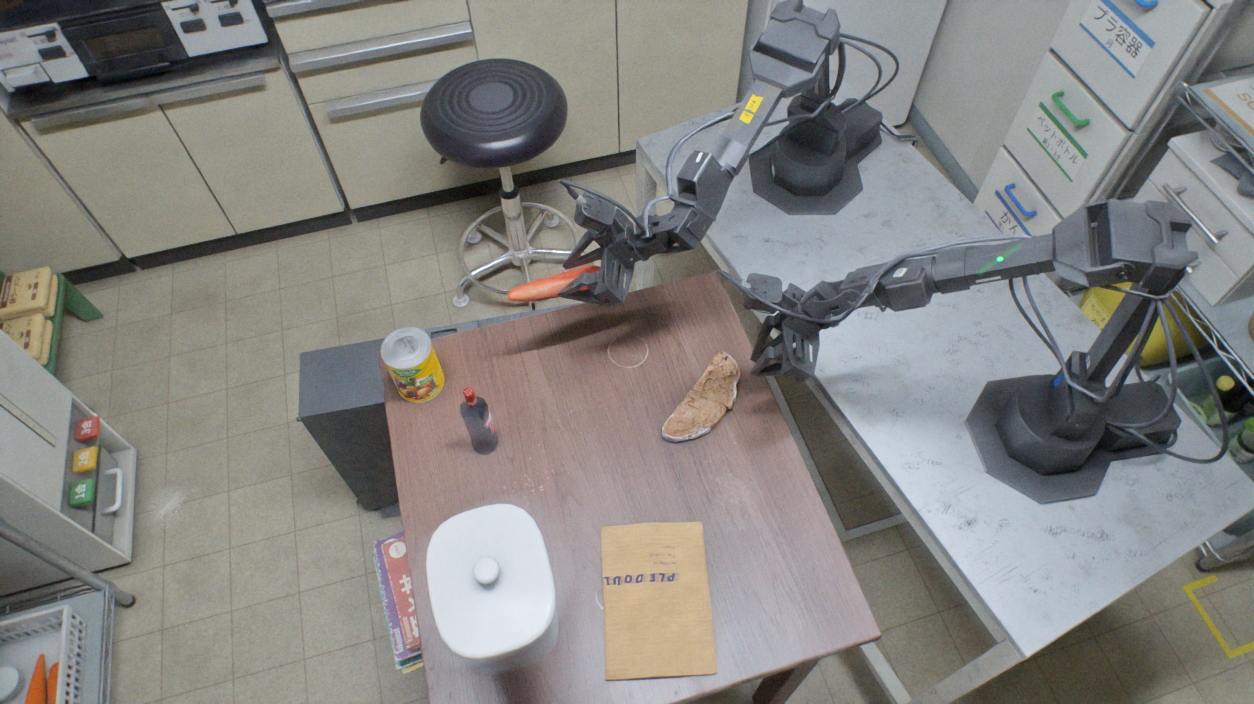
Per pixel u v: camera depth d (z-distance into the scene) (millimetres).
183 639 1741
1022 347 1285
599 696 1026
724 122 1589
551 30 2063
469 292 2280
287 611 1776
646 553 1122
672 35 2184
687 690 1030
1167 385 1830
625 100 2319
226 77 1888
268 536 1874
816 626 1074
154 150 2002
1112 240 837
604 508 1170
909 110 2662
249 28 1846
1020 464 1159
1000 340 1293
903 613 1770
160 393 2095
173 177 2081
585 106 2294
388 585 1323
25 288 1971
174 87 1870
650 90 2316
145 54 1813
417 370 1201
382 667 1710
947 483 1153
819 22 1089
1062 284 2200
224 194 2172
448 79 1851
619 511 1168
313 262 2345
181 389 2102
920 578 1814
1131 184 1881
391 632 1280
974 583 1071
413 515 1165
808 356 1082
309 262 2345
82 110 1827
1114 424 1093
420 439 1234
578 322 1358
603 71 2214
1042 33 2000
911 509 1144
